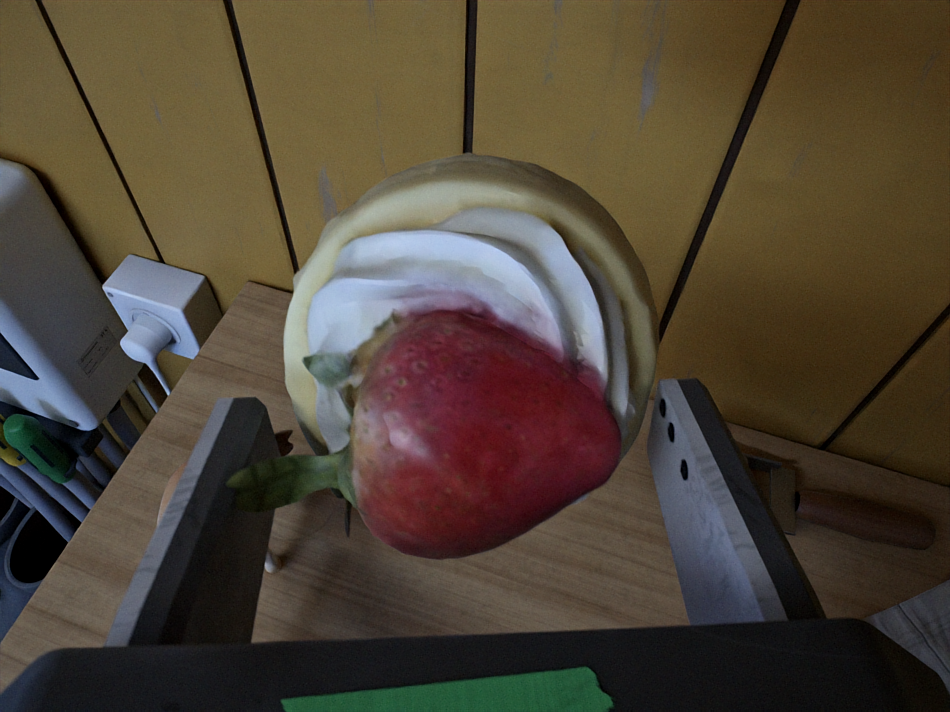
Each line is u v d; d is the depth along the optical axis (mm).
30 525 1036
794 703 71
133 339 641
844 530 489
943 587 480
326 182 501
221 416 131
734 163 386
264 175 518
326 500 511
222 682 75
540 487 115
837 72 326
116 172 578
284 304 612
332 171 490
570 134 403
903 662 79
